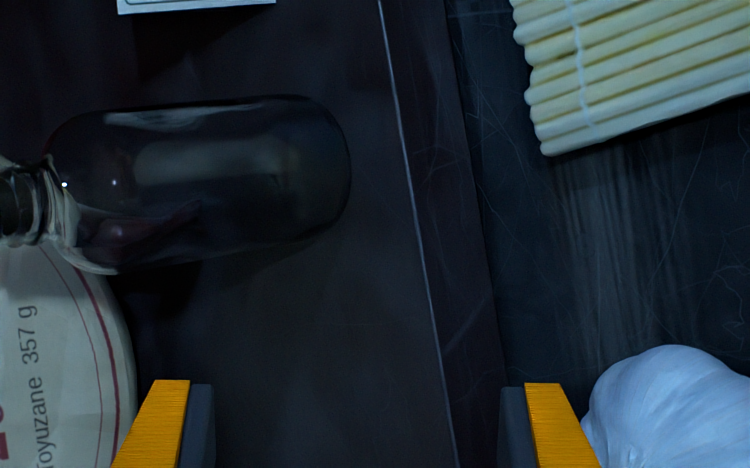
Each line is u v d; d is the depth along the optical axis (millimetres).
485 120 396
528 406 132
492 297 399
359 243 404
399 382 400
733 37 319
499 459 135
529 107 383
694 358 324
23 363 455
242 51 433
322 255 417
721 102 327
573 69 355
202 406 131
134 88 480
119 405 469
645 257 361
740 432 311
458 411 388
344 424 420
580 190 374
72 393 462
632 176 360
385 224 395
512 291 397
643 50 339
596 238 372
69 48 508
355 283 408
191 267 469
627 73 342
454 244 393
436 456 392
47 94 524
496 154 394
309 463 435
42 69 524
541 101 362
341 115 403
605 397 328
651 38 337
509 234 395
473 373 393
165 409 130
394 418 403
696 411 312
